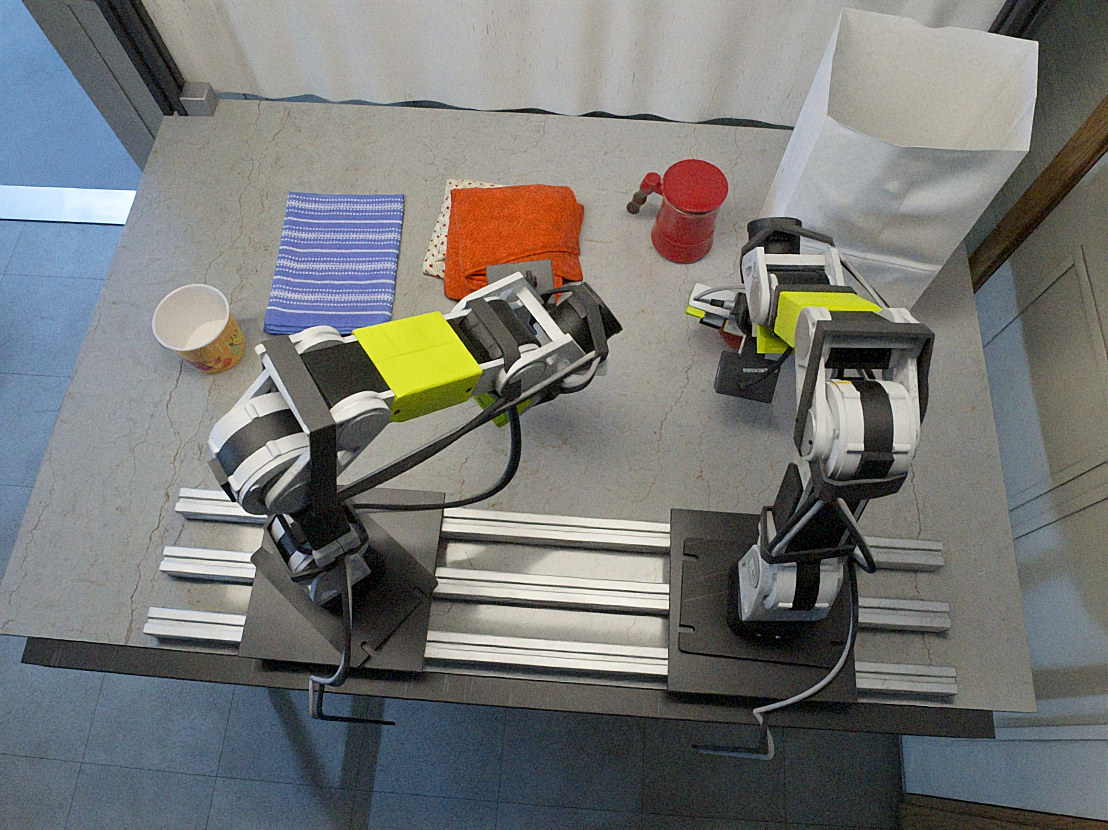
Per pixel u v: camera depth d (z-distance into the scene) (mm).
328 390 509
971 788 1324
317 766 1599
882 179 750
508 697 838
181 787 1581
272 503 529
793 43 1015
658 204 1089
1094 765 1019
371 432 529
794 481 630
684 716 831
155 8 1022
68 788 1577
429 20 1026
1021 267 1286
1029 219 1247
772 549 658
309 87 1156
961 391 979
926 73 814
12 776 1584
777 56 1040
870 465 539
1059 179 1168
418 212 1082
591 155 1123
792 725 828
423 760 1606
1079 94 1144
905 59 804
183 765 1597
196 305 971
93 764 1596
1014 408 1283
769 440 952
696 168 968
